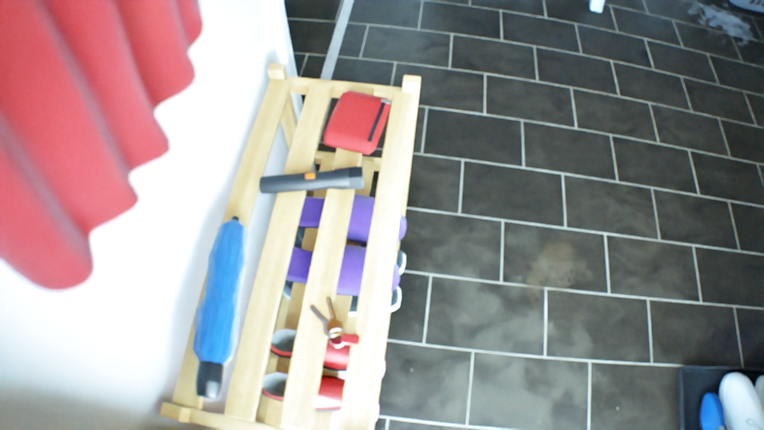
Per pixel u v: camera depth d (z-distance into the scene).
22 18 0.177
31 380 0.327
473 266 1.301
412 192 1.410
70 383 0.380
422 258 1.311
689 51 1.779
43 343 0.342
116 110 0.282
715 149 1.524
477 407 1.120
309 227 0.947
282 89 0.813
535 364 1.171
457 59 1.681
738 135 1.562
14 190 0.203
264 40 0.813
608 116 1.574
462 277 1.286
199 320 0.573
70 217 0.273
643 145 1.518
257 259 0.959
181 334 0.627
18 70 0.191
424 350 1.190
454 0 1.852
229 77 0.687
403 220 0.942
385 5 1.825
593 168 1.465
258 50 0.792
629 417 1.097
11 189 0.201
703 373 1.140
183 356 0.593
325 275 0.652
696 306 1.241
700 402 1.095
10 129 0.203
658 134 1.545
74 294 0.383
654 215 1.386
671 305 1.244
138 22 0.300
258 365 0.591
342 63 1.661
